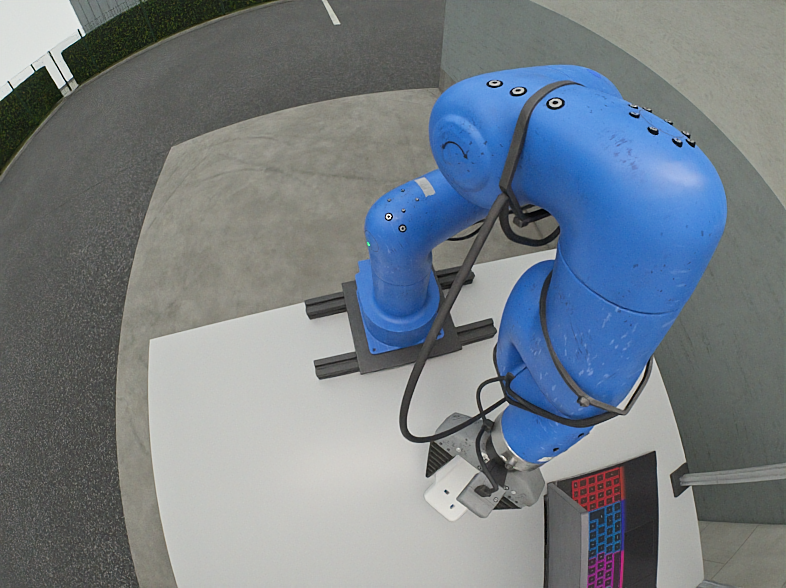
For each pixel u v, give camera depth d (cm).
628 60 74.3
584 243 11.3
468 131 13.2
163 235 191.3
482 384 30.9
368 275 52.0
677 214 7.3
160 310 163.9
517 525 42.7
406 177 206.1
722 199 6.7
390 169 210.1
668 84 62.8
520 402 24.4
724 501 57.4
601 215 9.7
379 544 42.3
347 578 39.2
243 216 194.3
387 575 39.5
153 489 116.4
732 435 60.5
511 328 22.6
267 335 59.3
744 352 58.2
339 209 193.6
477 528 43.0
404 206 31.4
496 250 178.4
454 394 54.0
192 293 168.8
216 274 174.3
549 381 18.4
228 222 192.6
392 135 229.5
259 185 207.5
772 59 22.9
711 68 43.5
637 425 48.7
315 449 49.9
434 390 54.5
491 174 14.0
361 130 233.8
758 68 28.4
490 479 23.6
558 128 9.8
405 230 31.6
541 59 123.4
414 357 53.5
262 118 252.9
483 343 58.1
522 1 111.2
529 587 36.5
